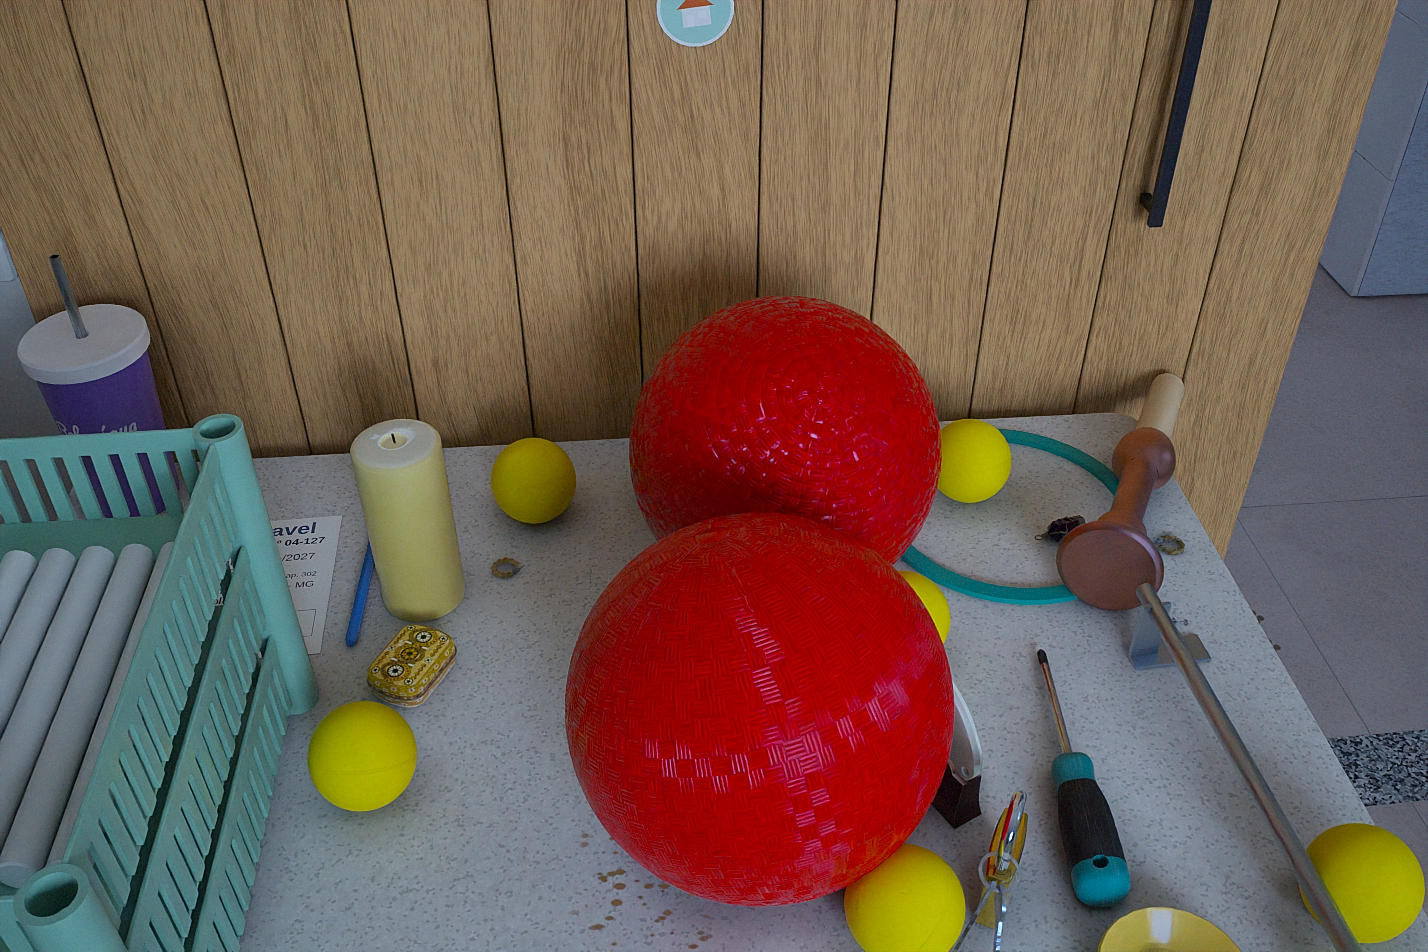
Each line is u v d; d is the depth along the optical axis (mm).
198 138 919
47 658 631
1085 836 731
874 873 677
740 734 609
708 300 1043
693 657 622
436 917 723
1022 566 955
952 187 999
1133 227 1035
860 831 631
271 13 870
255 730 745
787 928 718
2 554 719
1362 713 1827
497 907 728
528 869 748
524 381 1075
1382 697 1851
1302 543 2121
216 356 1033
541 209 980
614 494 1023
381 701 851
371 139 933
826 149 970
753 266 1027
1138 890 735
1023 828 714
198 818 639
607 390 1088
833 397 790
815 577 646
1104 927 716
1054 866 749
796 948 708
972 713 842
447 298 1020
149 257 973
